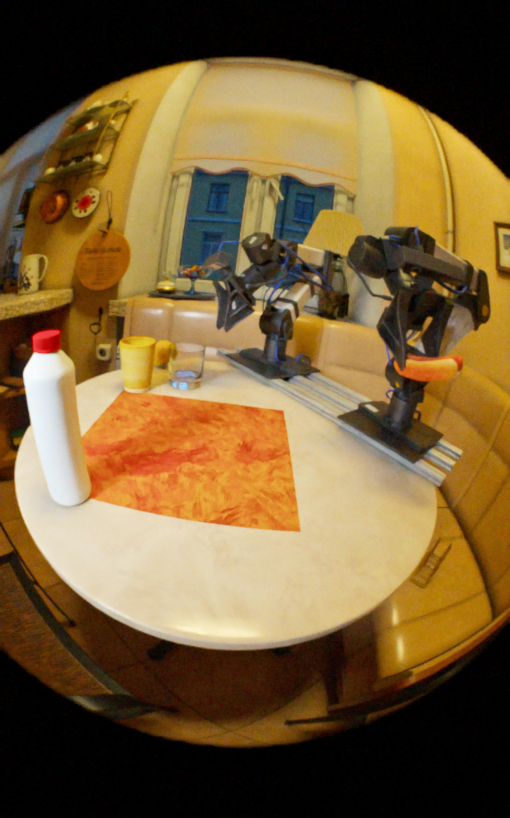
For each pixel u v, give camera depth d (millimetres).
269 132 1096
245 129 1091
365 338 1135
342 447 567
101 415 559
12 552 473
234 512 389
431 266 337
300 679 613
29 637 281
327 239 1122
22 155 930
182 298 1343
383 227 1112
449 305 374
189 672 620
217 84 866
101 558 282
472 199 738
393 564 314
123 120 803
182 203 1371
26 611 350
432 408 1042
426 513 402
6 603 331
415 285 384
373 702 416
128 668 574
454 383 950
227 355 902
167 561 301
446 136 586
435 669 221
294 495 432
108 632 696
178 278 1568
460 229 940
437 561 604
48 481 322
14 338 1167
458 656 218
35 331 1284
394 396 584
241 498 415
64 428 300
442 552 633
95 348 1339
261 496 423
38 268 1112
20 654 201
